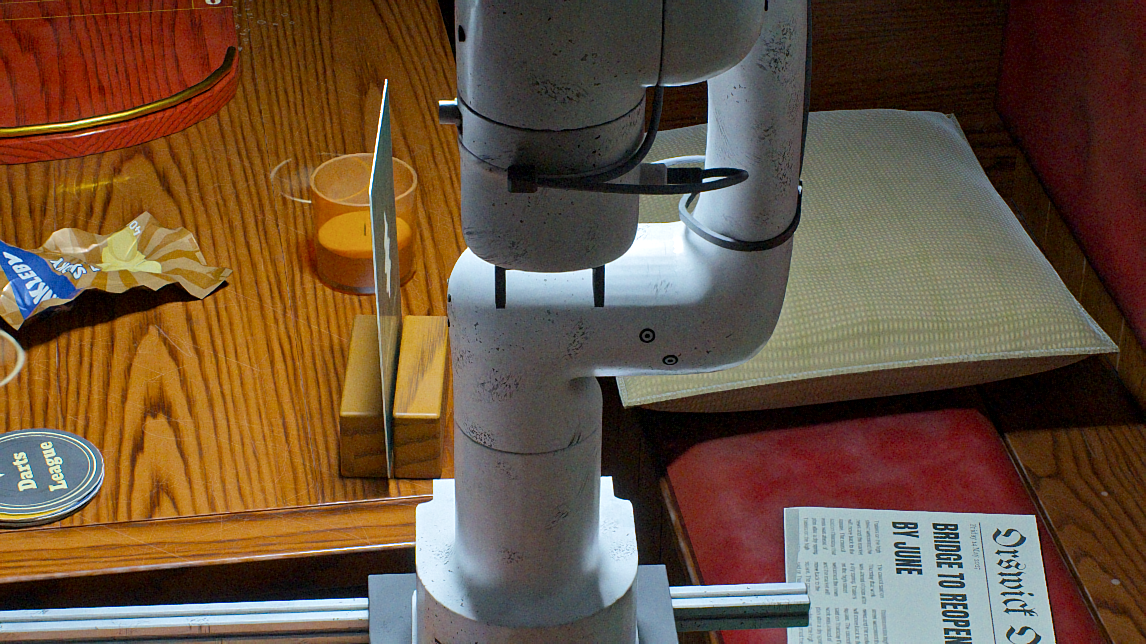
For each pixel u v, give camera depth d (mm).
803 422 2359
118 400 1869
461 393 1477
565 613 1519
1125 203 2345
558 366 1448
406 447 1783
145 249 2014
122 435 1834
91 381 1888
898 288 2328
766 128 1377
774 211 1404
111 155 2152
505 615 1517
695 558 2248
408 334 1850
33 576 1707
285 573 1734
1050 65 2498
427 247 2043
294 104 2227
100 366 1903
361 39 2326
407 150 2166
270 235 2054
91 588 1717
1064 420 2443
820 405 2382
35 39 2274
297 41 2321
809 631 2107
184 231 2023
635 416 2455
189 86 2208
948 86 2696
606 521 1590
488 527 1506
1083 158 2447
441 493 1611
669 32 1095
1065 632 2123
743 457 2312
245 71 2274
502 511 1496
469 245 1175
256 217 2076
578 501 1504
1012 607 2135
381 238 1733
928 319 2317
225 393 1878
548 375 1451
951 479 2291
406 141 2178
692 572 2252
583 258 1164
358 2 2385
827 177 2447
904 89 2689
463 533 1526
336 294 1986
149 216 2028
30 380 1888
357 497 1780
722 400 2300
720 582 2198
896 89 2688
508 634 1511
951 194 2440
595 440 1497
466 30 1110
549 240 1156
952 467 2305
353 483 1792
